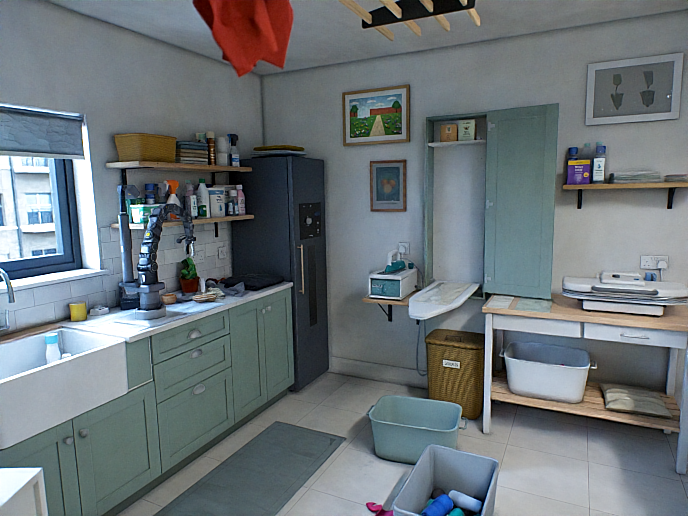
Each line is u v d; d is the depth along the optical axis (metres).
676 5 2.682
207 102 3.540
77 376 2.044
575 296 2.797
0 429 1.783
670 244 2.939
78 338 2.400
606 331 2.684
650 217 2.967
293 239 3.548
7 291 2.125
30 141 2.434
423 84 3.492
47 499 1.977
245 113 3.943
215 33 1.058
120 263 2.915
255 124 4.070
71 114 2.677
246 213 3.713
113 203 2.864
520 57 3.178
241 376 3.105
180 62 3.288
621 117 2.952
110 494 2.245
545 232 3.018
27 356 2.315
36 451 1.920
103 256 2.808
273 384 3.443
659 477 2.577
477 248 3.461
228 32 1.069
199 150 3.177
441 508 2.132
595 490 2.478
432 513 2.095
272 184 3.567
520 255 3.127
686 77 2.795
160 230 2.610
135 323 2.457
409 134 3.574
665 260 2.954
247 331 3.141
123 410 2.295
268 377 3.368
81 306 2.567
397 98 3.575
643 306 2.656
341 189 3.907
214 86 3.600
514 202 3.107
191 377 2.685
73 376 2.027
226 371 2.955
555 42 3.075
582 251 3.165
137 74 2.977
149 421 2.430
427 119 3.351
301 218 3.623
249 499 2.449
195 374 2.719
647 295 2.620
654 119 2.878
